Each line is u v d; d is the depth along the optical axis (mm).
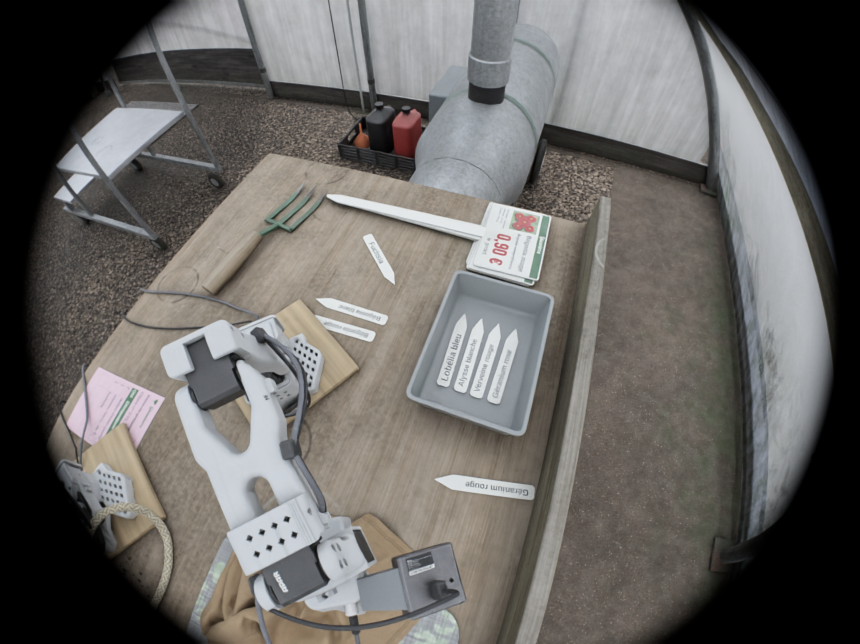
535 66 1306
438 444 437
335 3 1821
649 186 1963
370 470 422
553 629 944
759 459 992
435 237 615
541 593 298
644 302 1549
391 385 477
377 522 383
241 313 537
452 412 408
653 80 1637
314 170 713
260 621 193
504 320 526
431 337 459
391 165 2027
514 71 1222
